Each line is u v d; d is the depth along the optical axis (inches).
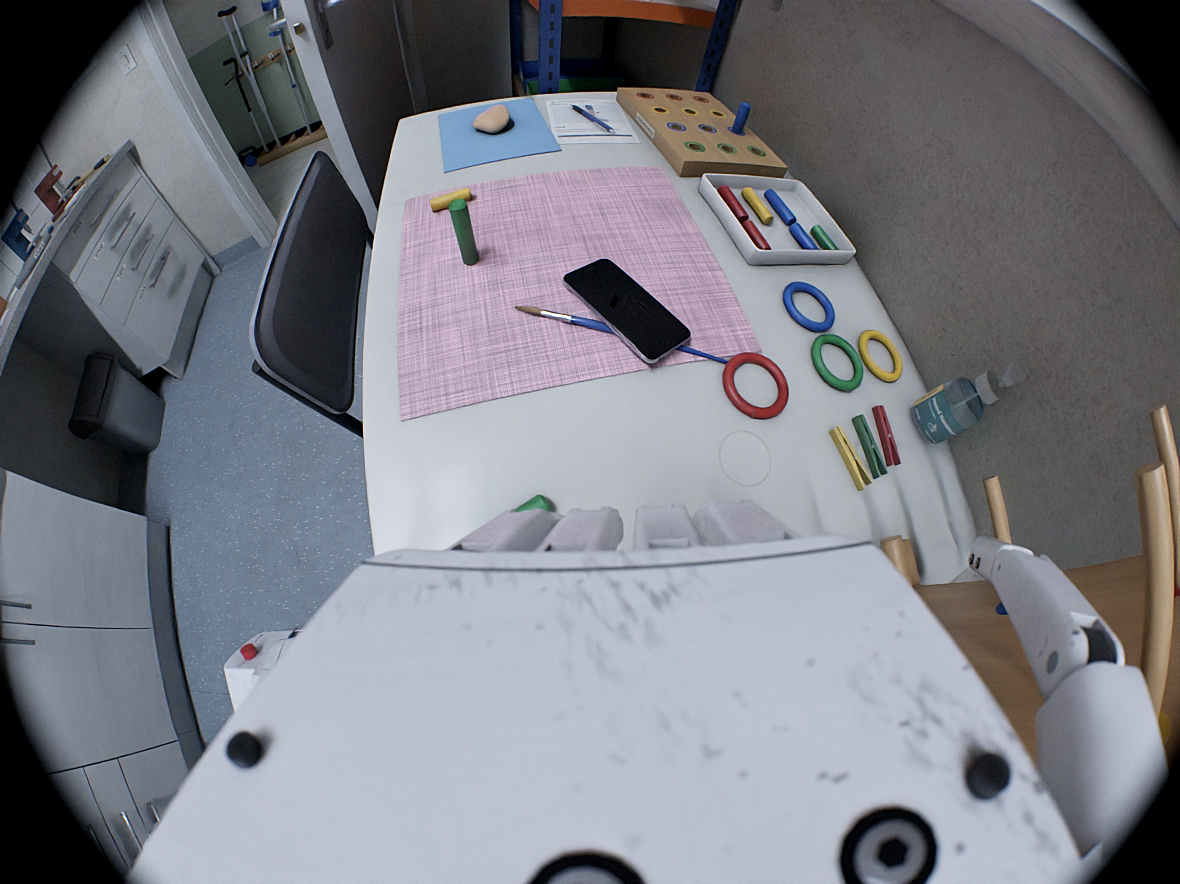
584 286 14.91
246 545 35.39
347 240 19.40
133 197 20.18
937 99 8.96
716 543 3.58
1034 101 4.62
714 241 17.48
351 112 18.74
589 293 14.79
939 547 13.75
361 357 44.74
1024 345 10.18
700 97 21.88
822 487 13.99
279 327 12.76
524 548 3.44
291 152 60.56
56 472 18.06
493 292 15.06
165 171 23.77
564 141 19.37
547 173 17.99
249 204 40.85
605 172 18.43
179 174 26.22
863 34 10.03
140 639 21.11
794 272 17.53
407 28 26.83
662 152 19.62
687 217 17.76
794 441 14.45
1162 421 2.09
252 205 41.73
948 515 14.31
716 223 17.99
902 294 16.47
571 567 2.00
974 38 5.05
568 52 38.17
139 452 34.14
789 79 16.81
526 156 18.57
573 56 39.01
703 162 18.26
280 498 37.95
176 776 16.11
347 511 38.79
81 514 16.40
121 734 11.59
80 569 14.61
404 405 13.20
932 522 14.09
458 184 17.35
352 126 19.39
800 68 15.45
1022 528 11.44
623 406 14.12
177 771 16.75
